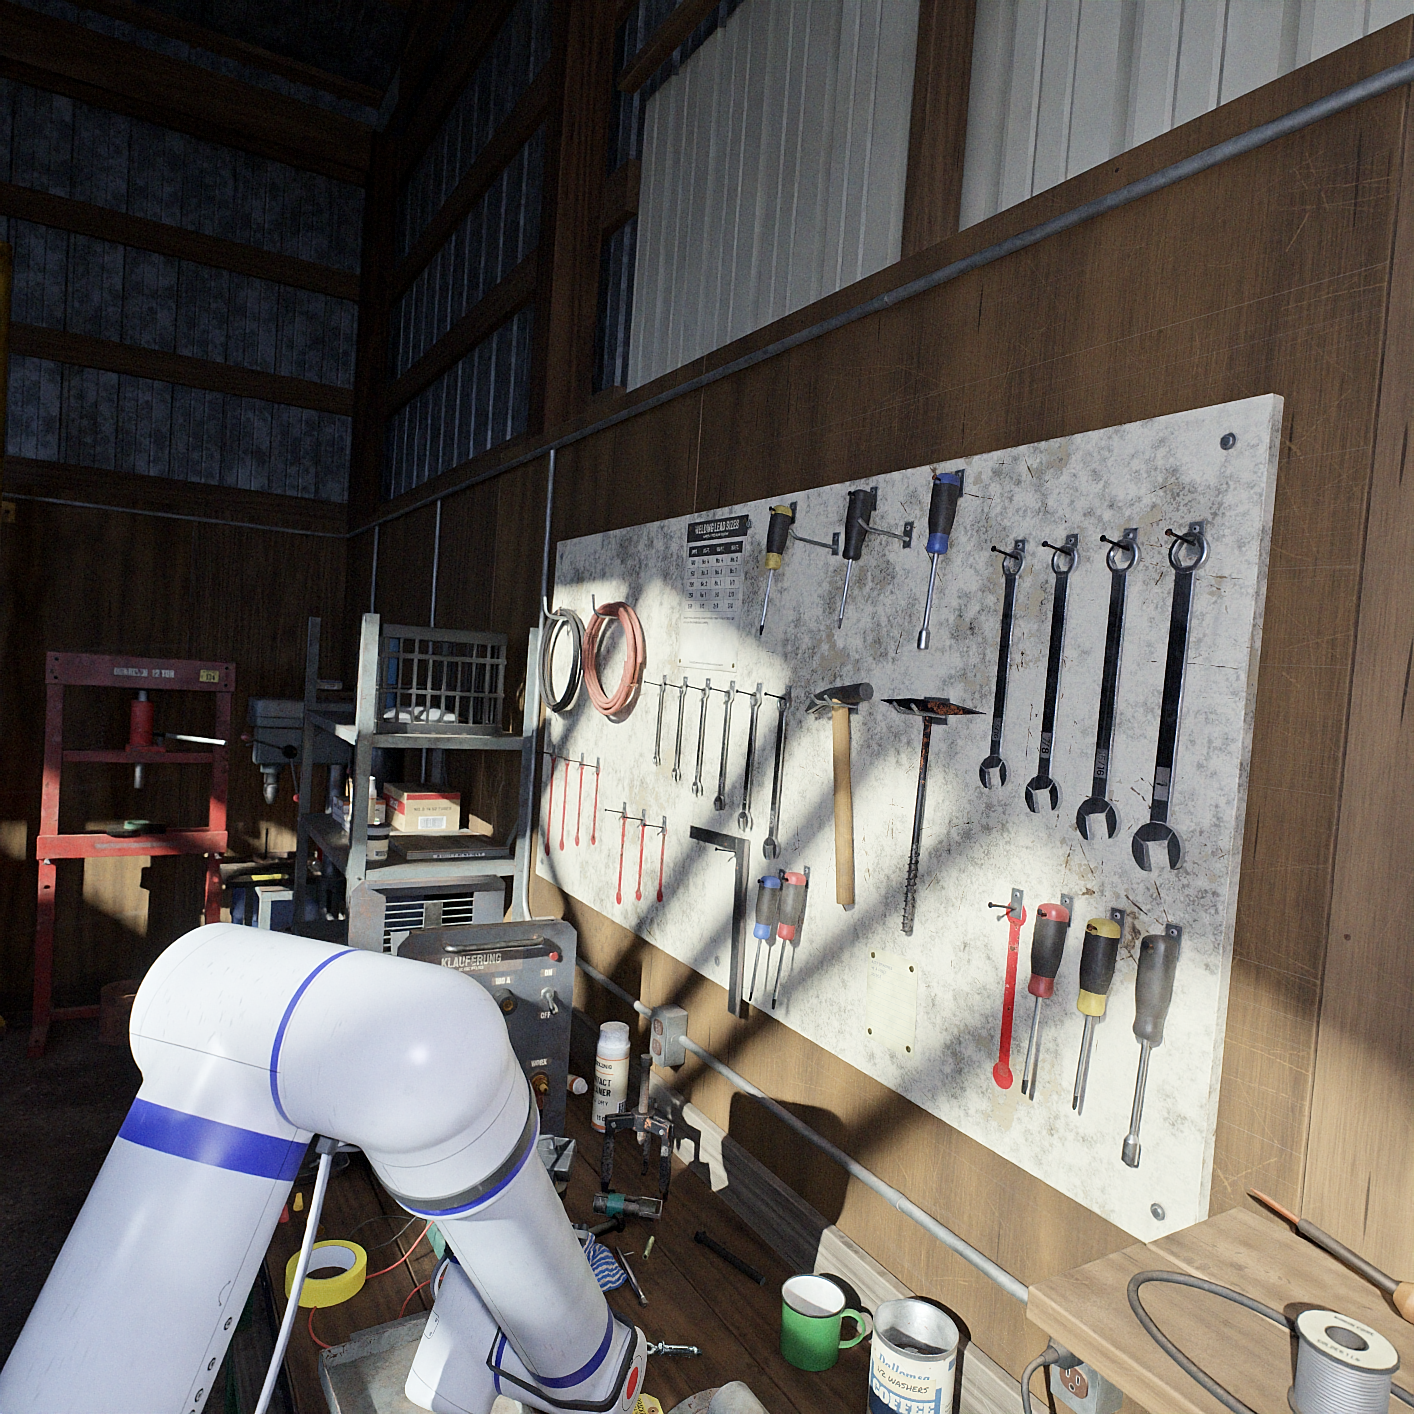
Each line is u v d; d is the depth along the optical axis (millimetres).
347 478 5193
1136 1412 1013
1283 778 911
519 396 3389
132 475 4656
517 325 3439
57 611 4415
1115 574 1036
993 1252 1184
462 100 4213
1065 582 1092
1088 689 1074
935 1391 1120
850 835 1394
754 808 1635
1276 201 939
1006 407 1222
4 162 4355
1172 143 1038
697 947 1777
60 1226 2900
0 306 4057
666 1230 1566
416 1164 684
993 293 1249
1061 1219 1102
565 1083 1806
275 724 3487
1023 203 1212
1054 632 1101
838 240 1849
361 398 5033
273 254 4901
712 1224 1592
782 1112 1542
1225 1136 944
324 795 5064
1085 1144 1053
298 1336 1268
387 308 5068
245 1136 680
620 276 2700
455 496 3351
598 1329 952
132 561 4551
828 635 1480
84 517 4442
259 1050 684
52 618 4407
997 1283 1154
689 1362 1272
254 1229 680
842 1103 1441
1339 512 878
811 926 1486
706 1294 1413
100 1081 3845
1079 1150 1059
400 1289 1376
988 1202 1194
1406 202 841
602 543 2216
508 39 3666
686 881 1822
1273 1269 821
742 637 1689
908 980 1296
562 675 2390
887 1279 1317
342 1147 735
